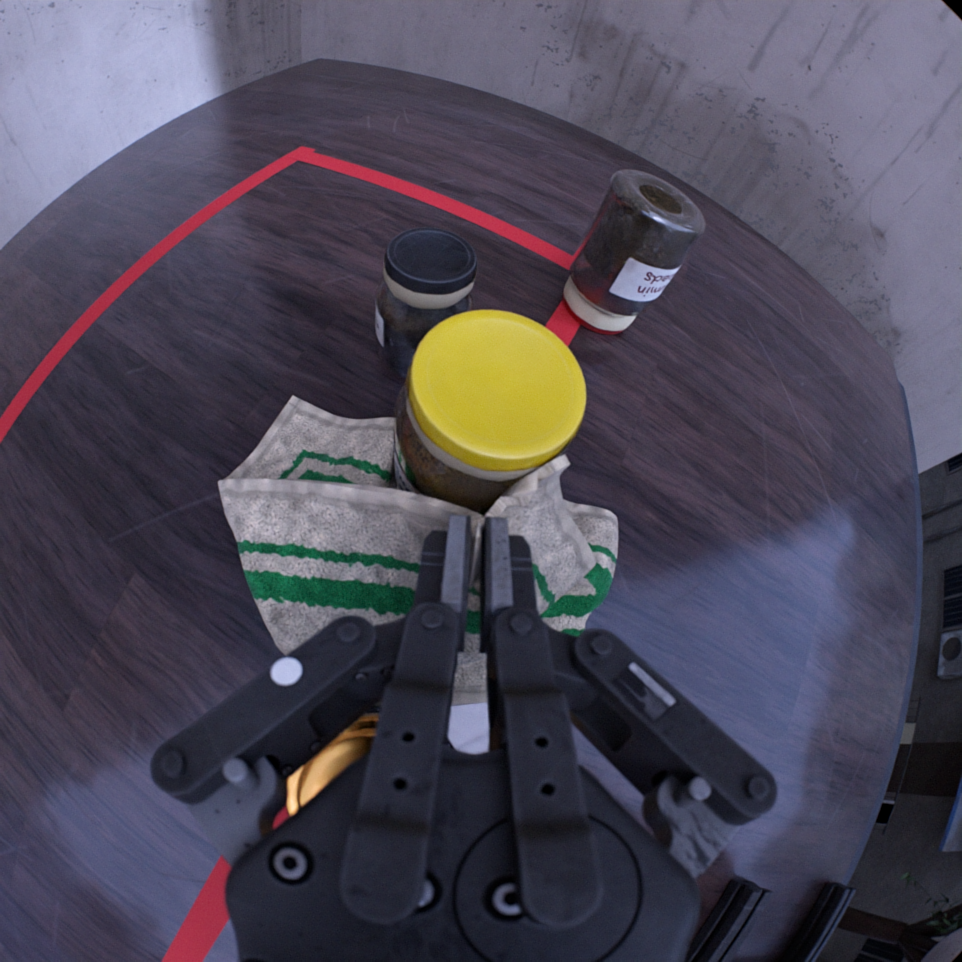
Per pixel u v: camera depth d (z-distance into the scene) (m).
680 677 0.250
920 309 0.454
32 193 0.304
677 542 0.285
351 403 0.277
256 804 0.059
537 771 0.060
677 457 0.310
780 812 0.219
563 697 0.073
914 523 0.368
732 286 0.423
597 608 0.258
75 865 0.120
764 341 0.397
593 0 0.348
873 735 0.254
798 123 0.366
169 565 0.218
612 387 0.322
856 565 0.317
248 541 0.190
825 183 0.420
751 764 0.061
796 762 0.237
